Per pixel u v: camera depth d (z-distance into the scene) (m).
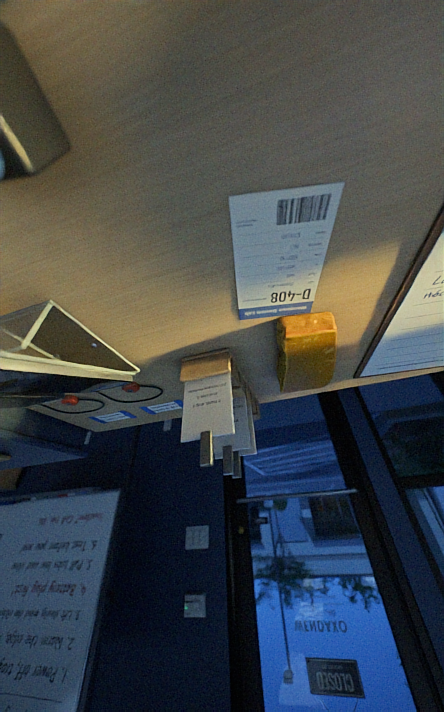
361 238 0.164
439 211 0.152
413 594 1.118
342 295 0.207
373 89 0.106
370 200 0.144
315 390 0.368
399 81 0.104
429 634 1.035
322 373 0.270
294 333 0.209
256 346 0.262
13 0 0.083
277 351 0.273
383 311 0.228
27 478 2.174
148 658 1.254
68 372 0.189
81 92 0.101
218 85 0.102
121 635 1.341
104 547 1.211
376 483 1.392
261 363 0.292
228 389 0.234
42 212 0.138
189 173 0.127
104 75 0.098
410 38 0.095
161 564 1.479
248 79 0.101
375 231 0.161
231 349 0.263
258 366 0.297
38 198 0.132
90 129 0.111
